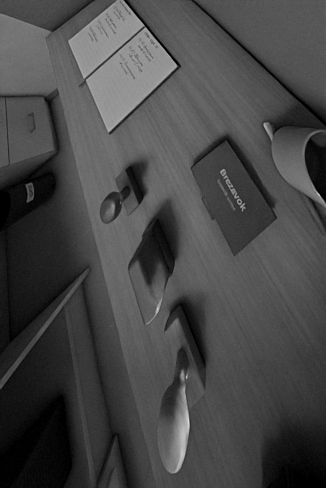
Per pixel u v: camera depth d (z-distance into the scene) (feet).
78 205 3.405
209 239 0.768
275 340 0.615
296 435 0.533
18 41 3.011
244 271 0.702
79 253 3.072
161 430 0.473
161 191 0.887
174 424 0.473
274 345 0.611
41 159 3.655
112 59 1.286
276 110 0.919
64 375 2.264
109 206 0.728
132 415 2.216
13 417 2.215
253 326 0.639
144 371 0.655
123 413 2.239
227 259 0.728
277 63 0.847
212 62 1.122
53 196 3.590
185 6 1.380
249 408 0.571
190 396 0.573
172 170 0.916
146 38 1.294
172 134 0.992
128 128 1.068
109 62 1.281
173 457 0.450
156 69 1.161
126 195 0.837
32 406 2.217
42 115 4.039
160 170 0.929
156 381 0.638
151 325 0.700
